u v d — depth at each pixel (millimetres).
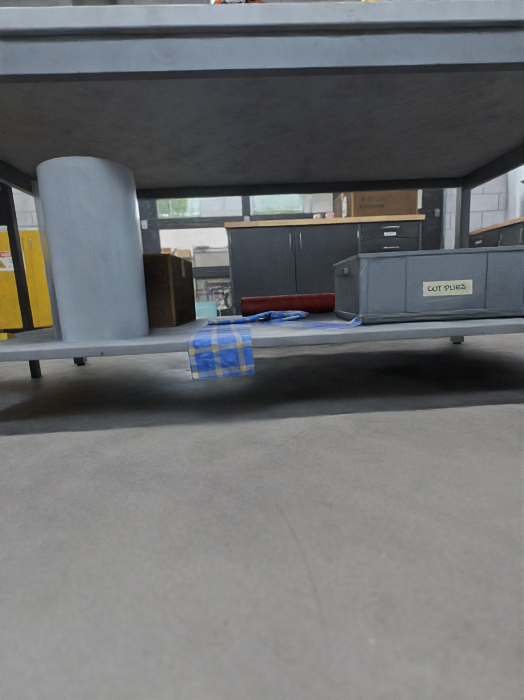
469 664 289
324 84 892
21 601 373
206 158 1330
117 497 562
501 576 374
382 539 438
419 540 433
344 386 1145
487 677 279
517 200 3224
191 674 292
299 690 276
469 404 915
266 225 2701
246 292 2798
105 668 300
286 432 790
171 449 731
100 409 1028
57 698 279
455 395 995
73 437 823
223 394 1122
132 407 1032
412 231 2782
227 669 295
